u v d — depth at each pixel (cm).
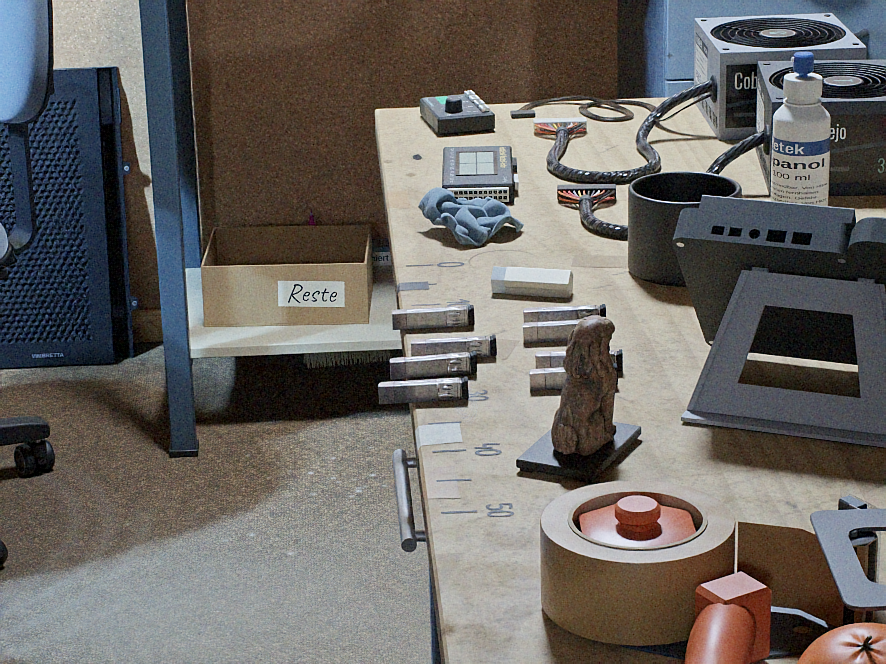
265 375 399.1
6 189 399.8
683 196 187.0
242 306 375.3
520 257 189.0
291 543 335.6
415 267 187.3
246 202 409.9
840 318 157.5
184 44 391.4
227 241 393.2
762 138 203.1
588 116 229.3
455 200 196.5
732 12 345.4
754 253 153.2
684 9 344.9
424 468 149.1
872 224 148.4
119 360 407.8
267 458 365.1
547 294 179.5
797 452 150.0
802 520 140.3
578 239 193.1
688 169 211.6
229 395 390.8
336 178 409.3
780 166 193.7
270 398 389.0
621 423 153.1
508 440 153.2
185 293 357.4
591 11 401.5
